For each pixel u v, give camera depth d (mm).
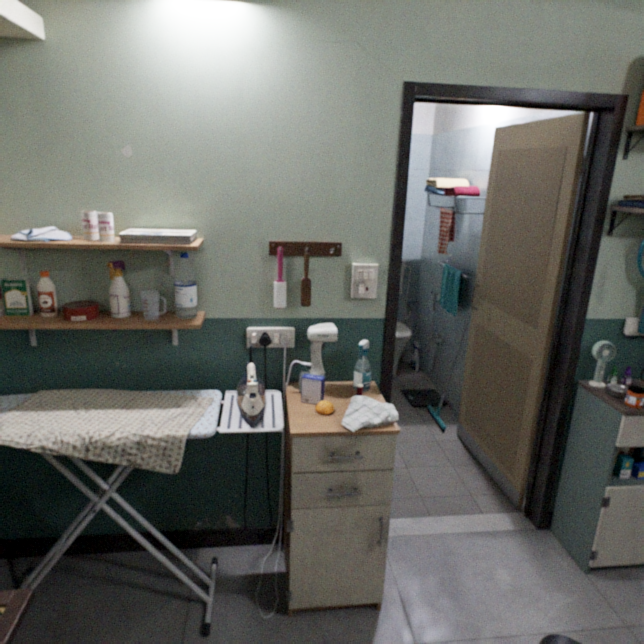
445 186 3587
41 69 1777
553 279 2422
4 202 1886
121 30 1772
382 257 2120
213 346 2144
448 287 3766
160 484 2302
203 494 2343
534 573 2337
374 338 2221
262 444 2305
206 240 2014
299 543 1937
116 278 1931
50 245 1769
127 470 1828
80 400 1921
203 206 1975
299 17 1827
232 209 1991
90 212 1845
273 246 2037
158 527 2365
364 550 1984
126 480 2275
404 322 4936
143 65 1811
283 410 2210
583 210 2250
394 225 2077
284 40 1842
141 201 1943
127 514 2326
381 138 1982
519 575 2322
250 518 2411
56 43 1760
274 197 1997
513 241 2774
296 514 1898
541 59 1968
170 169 1922
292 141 1945
